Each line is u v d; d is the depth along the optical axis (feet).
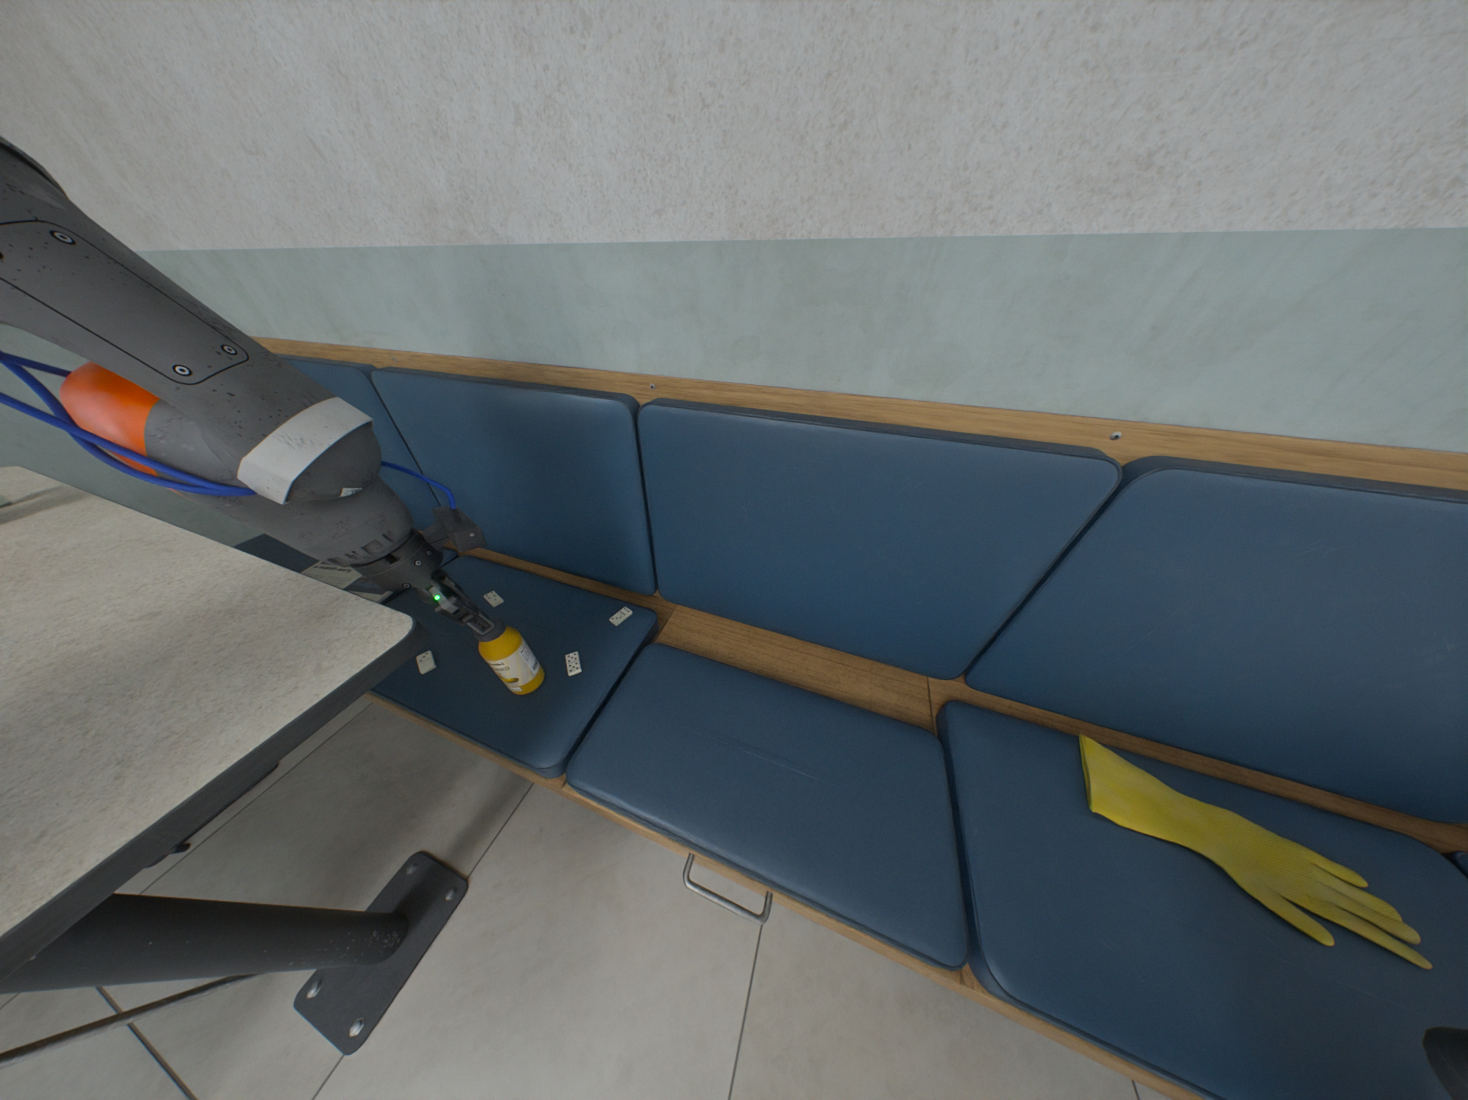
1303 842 1.519
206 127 1.706
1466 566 1.038
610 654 2.240
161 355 0.726
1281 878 1.397
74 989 2.066
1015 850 1.484
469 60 1.219
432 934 2.239
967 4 0.844
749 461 1.642
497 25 1.142
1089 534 1.347
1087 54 0.832
